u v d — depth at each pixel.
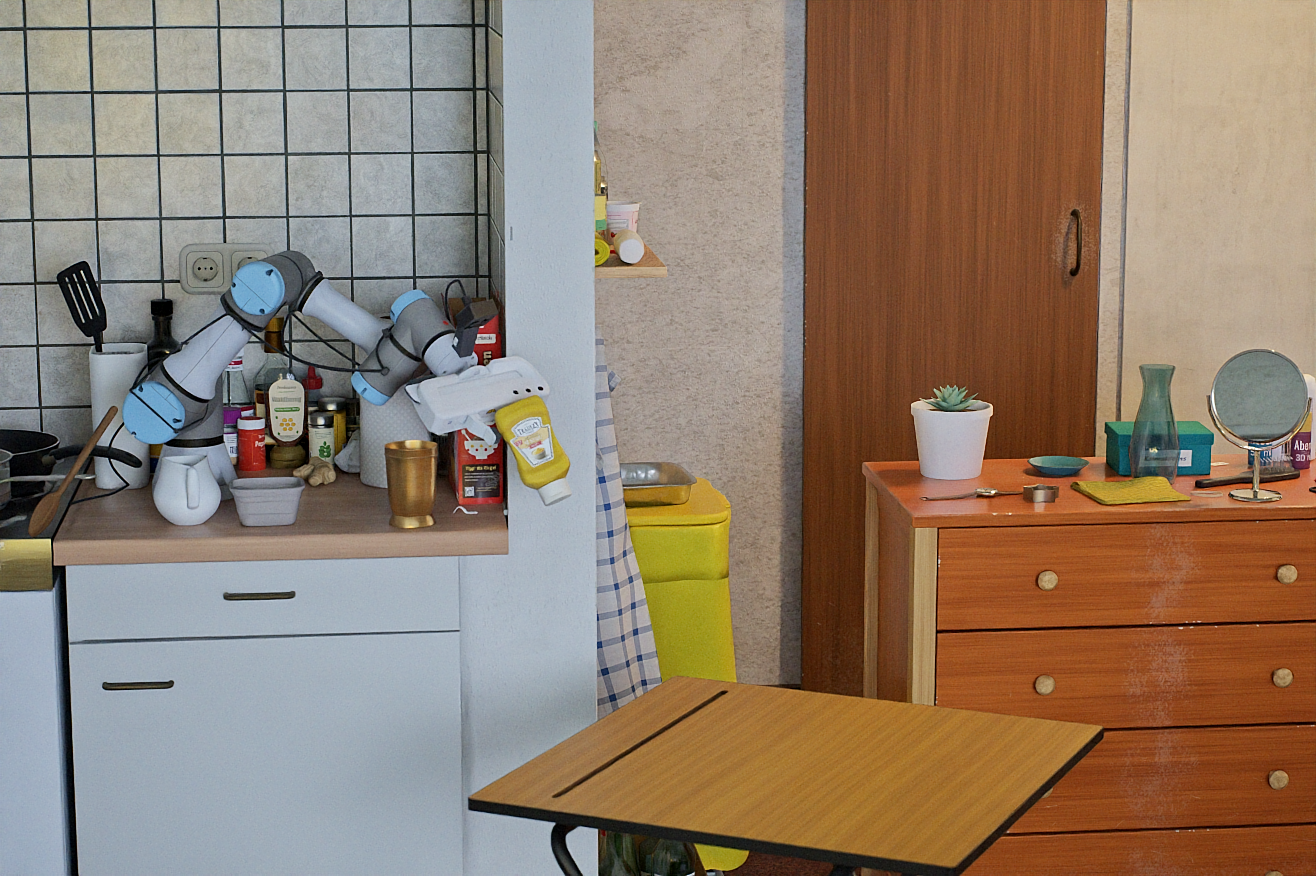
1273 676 4.619
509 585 4.108
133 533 3.950
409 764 4.027
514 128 3.989
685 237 6.092
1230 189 6.169
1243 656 4.634
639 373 6.136
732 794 3.292
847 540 6.211
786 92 6.058
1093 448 6.232
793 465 6.208
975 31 6.036
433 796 4.040
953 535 4.546
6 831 3.974
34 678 3.939
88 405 4.495
